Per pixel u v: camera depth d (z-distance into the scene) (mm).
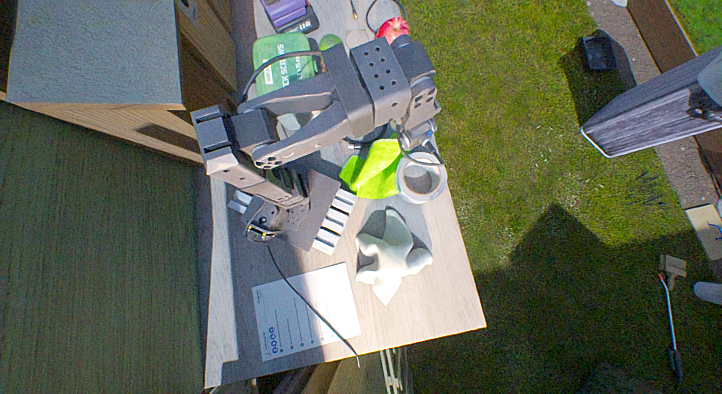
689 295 1200
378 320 387
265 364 374
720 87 866
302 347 378
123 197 295
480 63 1478
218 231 416
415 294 396
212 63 395
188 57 328
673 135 1058
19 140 210
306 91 143
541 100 1419
